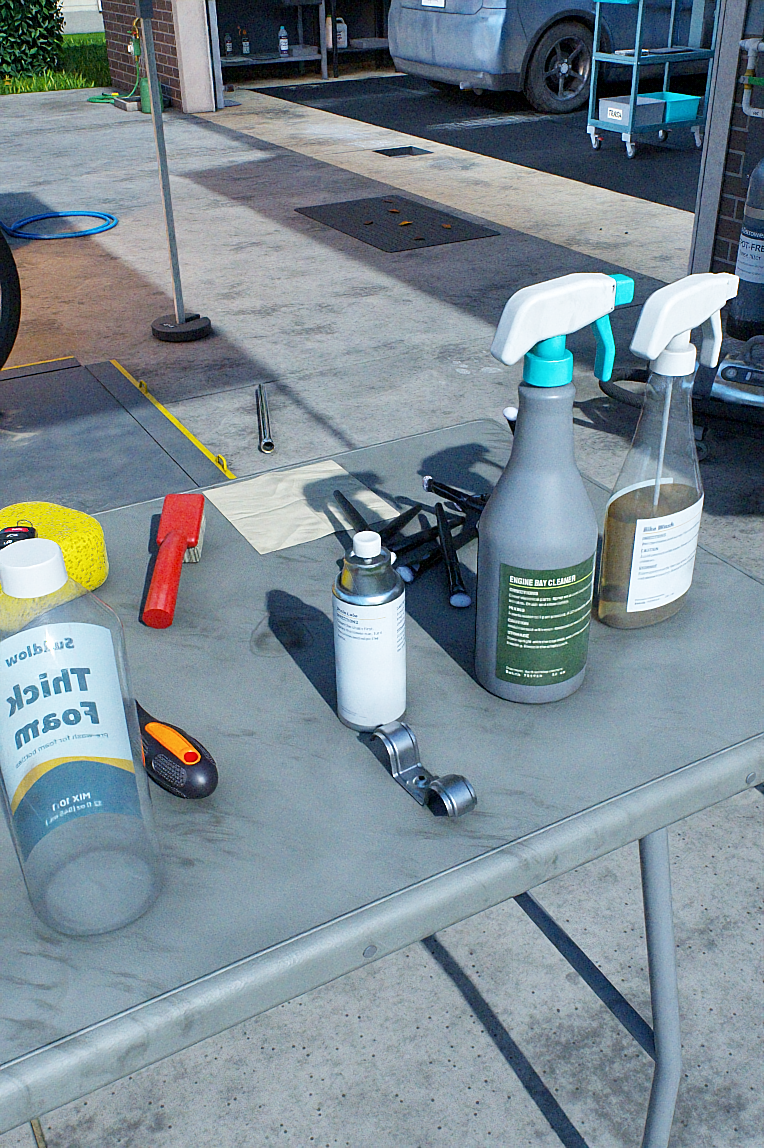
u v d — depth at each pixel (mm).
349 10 10384
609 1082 1384
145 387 3414
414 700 841
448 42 7911
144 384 3415
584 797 745
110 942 647
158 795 755
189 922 659
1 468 2972
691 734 800
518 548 767
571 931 1589
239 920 659
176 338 3829
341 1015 1475
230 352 3746
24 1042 591
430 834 718
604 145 6905
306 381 3498
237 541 1062
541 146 6918
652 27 8031
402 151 7026
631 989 1502
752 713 820
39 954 641
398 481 1168
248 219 5401
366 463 1208
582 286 707
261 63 9672
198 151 7010
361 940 657
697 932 1584
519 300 703
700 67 8427
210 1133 1336
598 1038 1438
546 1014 1471
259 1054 1427
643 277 4421
